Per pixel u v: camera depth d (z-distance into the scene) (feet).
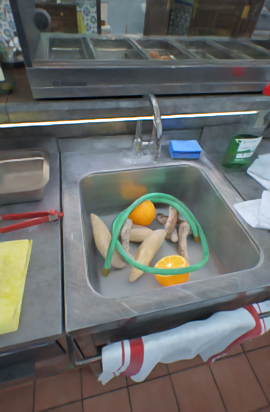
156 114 1.638
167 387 3.248
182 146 2.384
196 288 1.433
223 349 1.858
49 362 2.398
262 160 2.429
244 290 1.437
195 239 2.325
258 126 2.578
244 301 1.833
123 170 2.284
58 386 3.189
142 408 3.078
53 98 1.799
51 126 2.181
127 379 3.286
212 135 2.650
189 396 3.192
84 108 1.801
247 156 2.229
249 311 1.550
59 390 3.160
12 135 2.160
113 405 3.083
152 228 2.577
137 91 1.844
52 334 1.205
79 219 1.785
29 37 1.580
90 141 2.345
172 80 1.842
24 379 2.733
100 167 2.260
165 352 1.415
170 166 2.387
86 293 1.381
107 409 3.051
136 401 3.124
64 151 2.363
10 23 11.425
